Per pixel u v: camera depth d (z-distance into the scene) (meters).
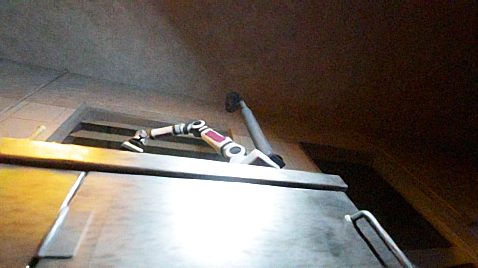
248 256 0.267
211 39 1.816
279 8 1.768
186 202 0.308
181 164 0.360
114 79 1.872
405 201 1.871
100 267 0.211
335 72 2.205
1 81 1.388
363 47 2.098
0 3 1.441
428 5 1.963
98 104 1.533
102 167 0.313
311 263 0.285
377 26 1.999
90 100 1.514
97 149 0.333
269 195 0.374
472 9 2.053
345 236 0.344
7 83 1.389
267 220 0.324
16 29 1.548
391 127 2.832
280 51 1.977
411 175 2.053
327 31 1.946
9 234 0.212
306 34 1.929
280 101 2.295
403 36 2.103
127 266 0.219
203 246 0.260
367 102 2.512
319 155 2.087
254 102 2.246
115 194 0.287
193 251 0.252
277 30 1.865
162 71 1.901
